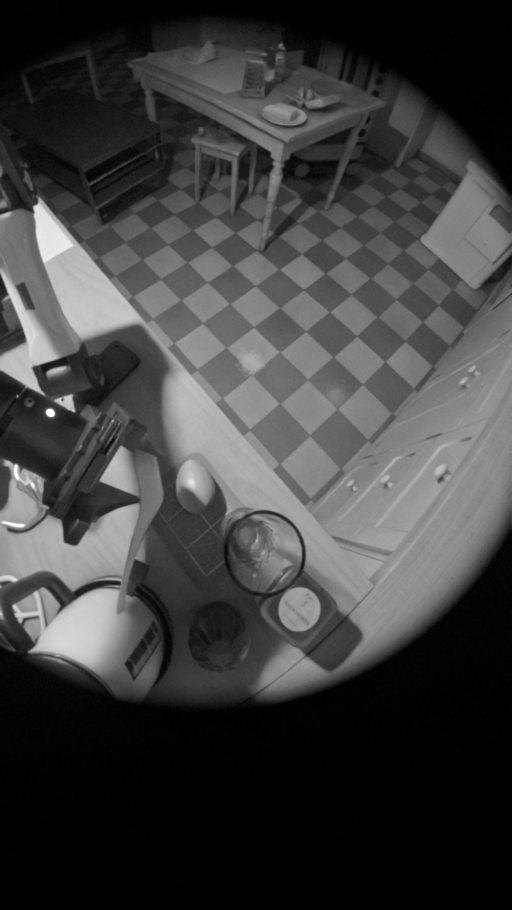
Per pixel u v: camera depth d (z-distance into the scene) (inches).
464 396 33.51
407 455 33.48
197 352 62.66
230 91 52.61
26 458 8.20
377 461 40.15
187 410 21.28
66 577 16.93
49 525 18.19
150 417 21.10
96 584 16.20
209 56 59.03
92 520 9.36
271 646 15.30
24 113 77.02
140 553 17.58
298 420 56.47
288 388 59.13
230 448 20.16
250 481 19.28
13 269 14.12
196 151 68.85
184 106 106.81
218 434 20.55
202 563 17.26
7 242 13.64
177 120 101.93
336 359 61.59
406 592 16.13
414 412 45.06
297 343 63.24
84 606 13.17
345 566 17.02
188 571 17.08
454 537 17.28
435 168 91.33
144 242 75.77
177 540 17.81
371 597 16.18
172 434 20.59
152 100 69.67
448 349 62.25
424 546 17.22
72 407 21.04
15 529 18.04
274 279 70.32
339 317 65.80
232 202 75.98
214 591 16.67
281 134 45.81
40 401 8.74
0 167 11.54
